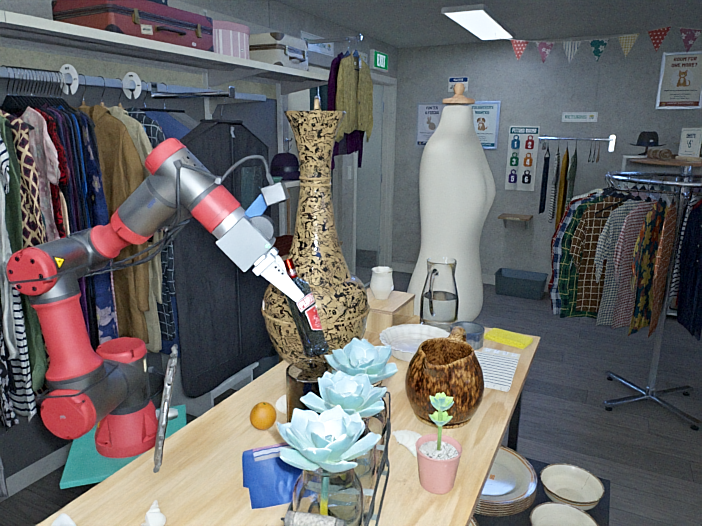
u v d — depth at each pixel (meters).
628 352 3.764
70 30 1.697
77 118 1.690
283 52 2.925
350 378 0.743
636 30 4.295
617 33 4.436
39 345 1.597
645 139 4.296
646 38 4.387
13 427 2.176
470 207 1.571
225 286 2.064
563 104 4.781
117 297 1.979
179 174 0.728
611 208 2.719
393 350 1.262
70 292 0.841
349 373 0.774
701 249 2.449
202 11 2.831
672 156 2.854
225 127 1.948
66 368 0.846
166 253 2.044
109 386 0.904
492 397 1.093
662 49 4.352
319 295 1.005
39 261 0.793
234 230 0.735
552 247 3.017
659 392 3.078
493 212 5.275
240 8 3.164
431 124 5.376
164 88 2.157
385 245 5.784
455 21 3.879
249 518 0.743
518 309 4.661
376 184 5.635
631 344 3.909
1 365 1.515
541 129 4.910
